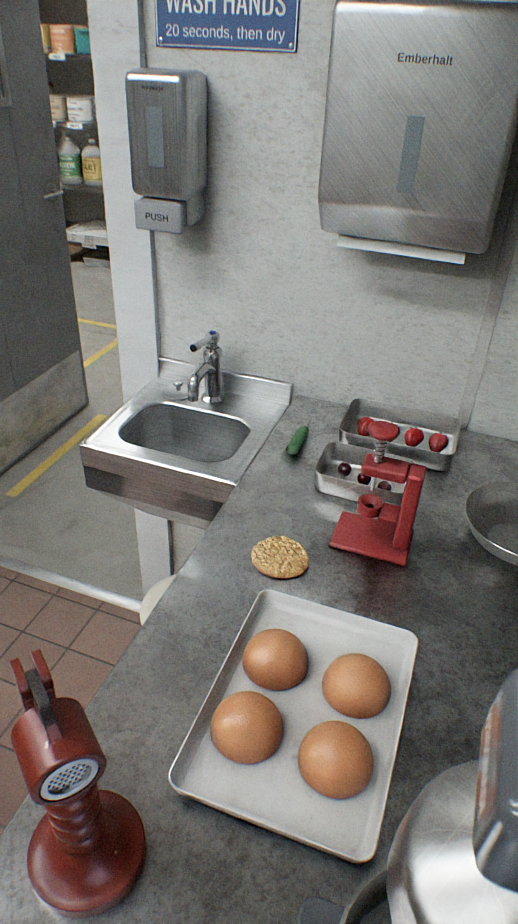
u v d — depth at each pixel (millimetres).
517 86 753
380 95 810
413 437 1066
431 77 779
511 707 189
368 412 1157
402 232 916
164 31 965
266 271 1127
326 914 477
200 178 1035
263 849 541
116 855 509
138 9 949
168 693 667
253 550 849
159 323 1268
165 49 982
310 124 968
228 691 670
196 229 1130
